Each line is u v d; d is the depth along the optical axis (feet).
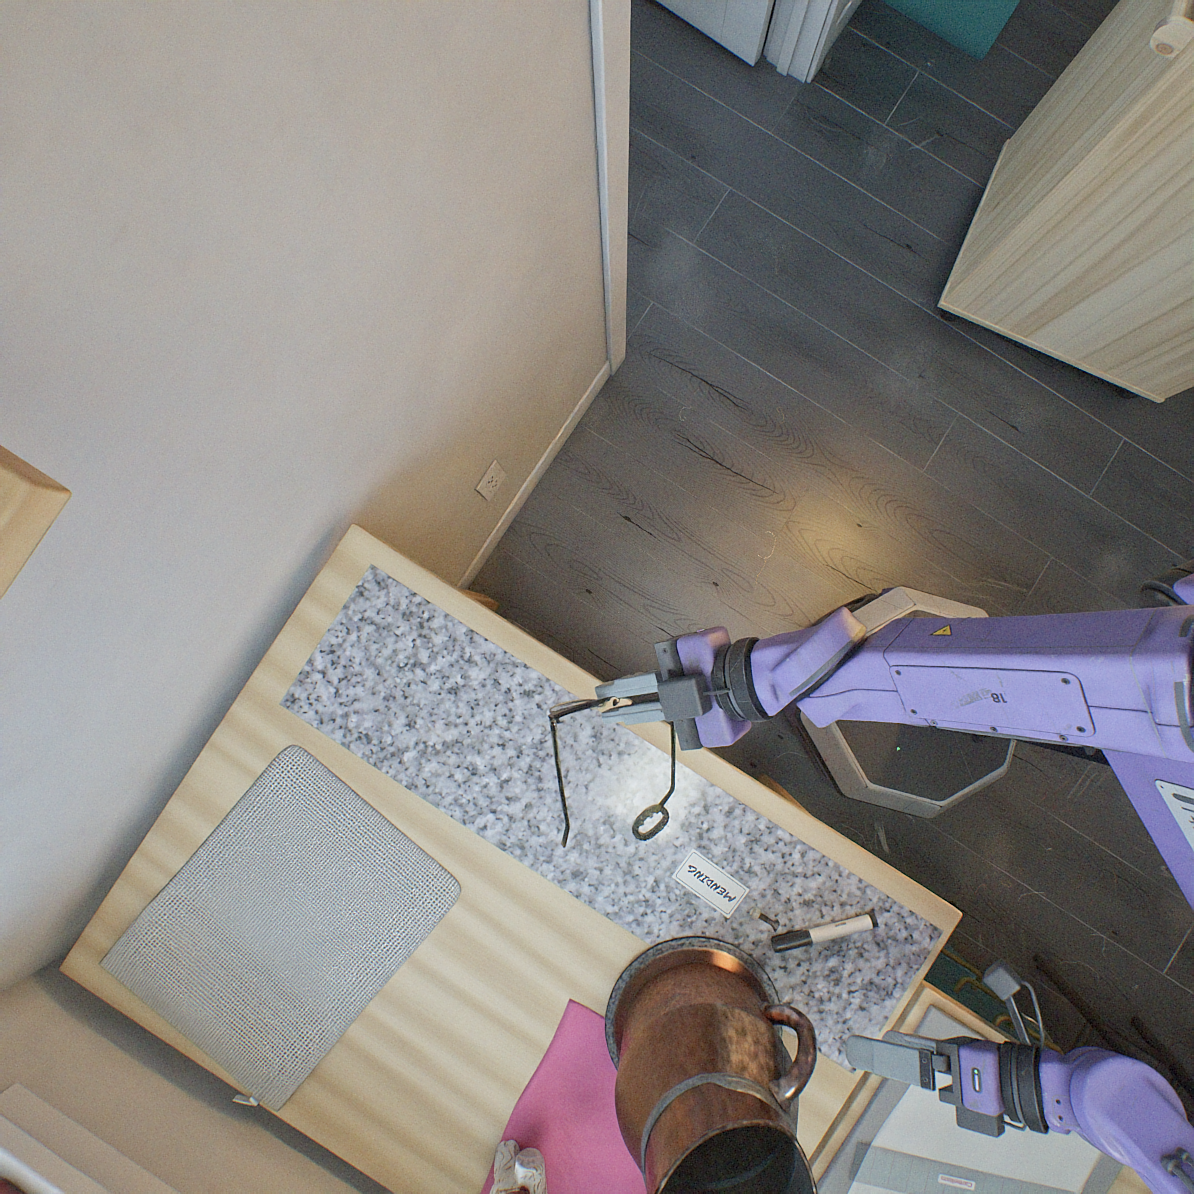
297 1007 2.579
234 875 2.597
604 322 4.422
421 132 1.805
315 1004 2.580
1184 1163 1.522
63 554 1.560
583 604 5.269
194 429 1.705
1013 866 5.205
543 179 2.558
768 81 5.438
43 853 2.189
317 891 2.594
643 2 5.459
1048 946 5.183
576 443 5.316
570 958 2.591
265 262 1.592
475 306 2.683
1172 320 4.278
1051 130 4.200
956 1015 2.748
